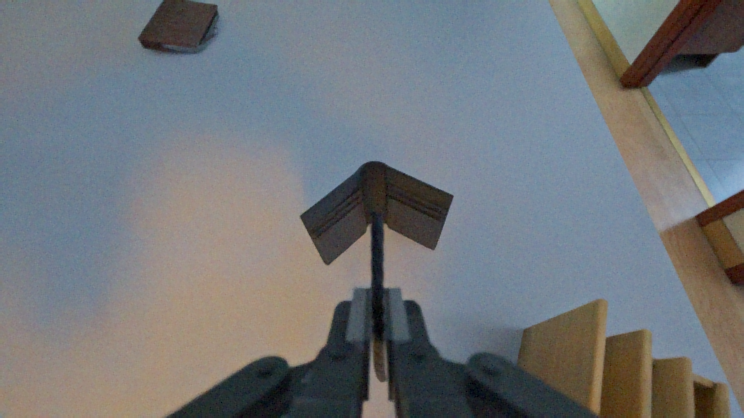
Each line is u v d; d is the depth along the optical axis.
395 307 0.111
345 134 0.429
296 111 0.453
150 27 0.513
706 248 1.299
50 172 0.410
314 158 0.411
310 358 0.295
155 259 0.347
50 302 0.327
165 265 0.344
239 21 0.567
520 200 0.372
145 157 0.419
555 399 0.070
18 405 0.282
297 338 0.304
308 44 0.529
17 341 0.309
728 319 1.163
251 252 0.348
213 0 0.604
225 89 0.480
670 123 1.633
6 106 0.474
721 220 1.266
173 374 0.291
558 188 0.379
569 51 0.503
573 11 2.142
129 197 0.388
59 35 0.560
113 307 0.323
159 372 0.292
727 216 1.249
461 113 0.443
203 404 0.070
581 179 0.384
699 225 1.348
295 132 0.434
